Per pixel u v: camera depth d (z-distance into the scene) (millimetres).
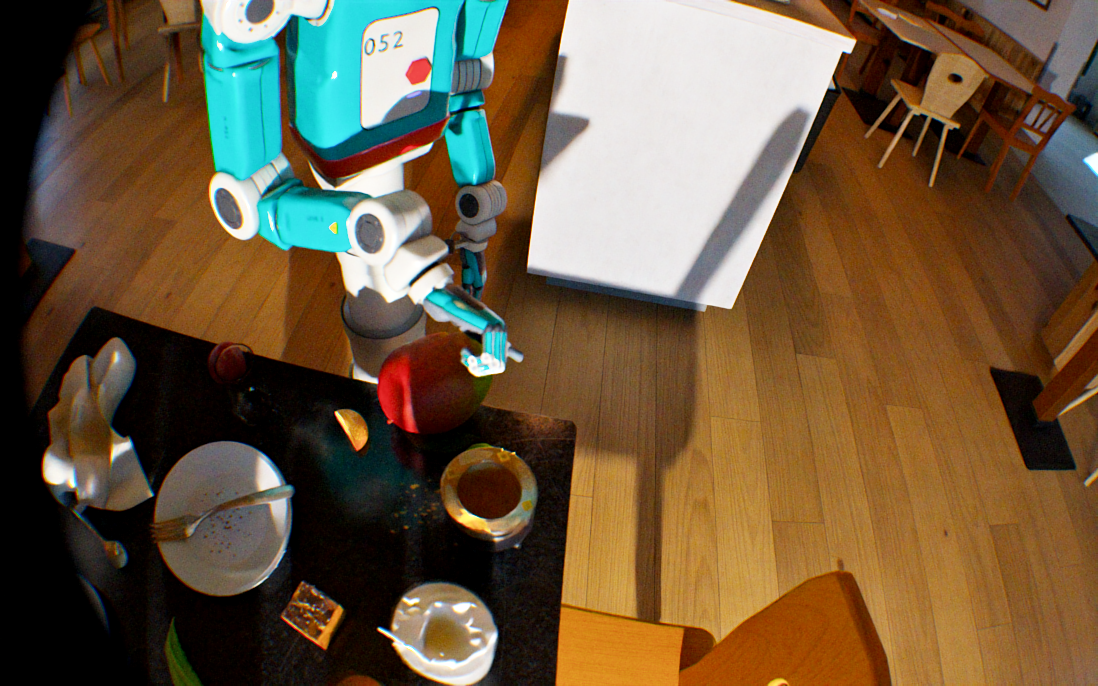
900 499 1605
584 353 1728
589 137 1457
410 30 493
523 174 2301
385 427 599
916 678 1183
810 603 544
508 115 2623
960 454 1790
